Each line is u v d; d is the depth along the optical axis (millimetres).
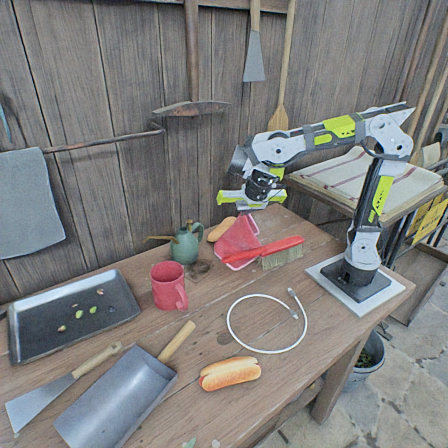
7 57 544
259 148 653
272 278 863
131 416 542
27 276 762
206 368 592
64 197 727
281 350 664
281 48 907
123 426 528
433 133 1792
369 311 766
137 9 633
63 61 599
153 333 695
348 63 1123
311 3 894
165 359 600
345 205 1009
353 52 1111
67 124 657
